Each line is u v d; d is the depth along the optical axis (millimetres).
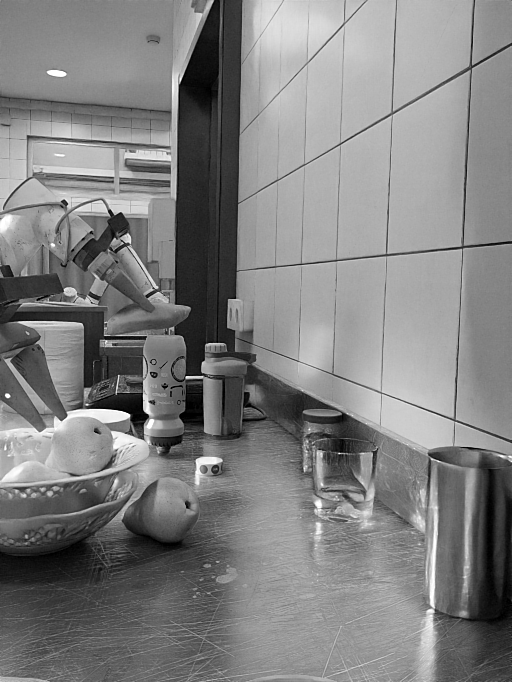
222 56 1878
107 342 3369
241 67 1885
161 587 629
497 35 675
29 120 6519
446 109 773
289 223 1402
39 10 4382
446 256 771
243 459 1109
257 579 652
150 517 711
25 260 1165
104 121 6689
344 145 1093
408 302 864
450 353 761
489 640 547
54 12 4409
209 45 2405
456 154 750
